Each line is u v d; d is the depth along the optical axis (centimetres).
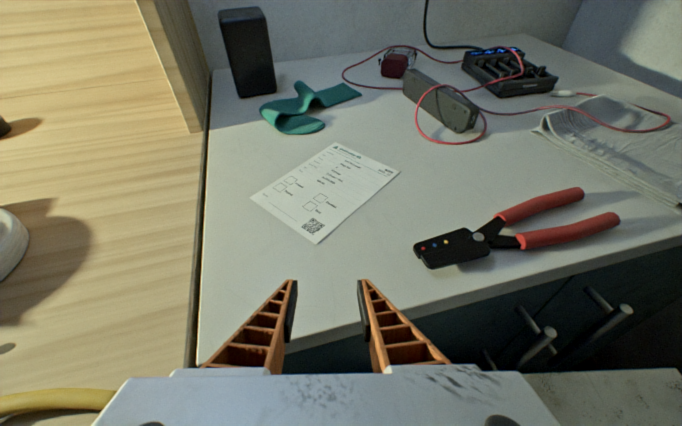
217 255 29.2
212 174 38.1
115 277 27.8
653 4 60.7
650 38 62.3
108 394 20.3
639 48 64.3
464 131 43.7
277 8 58.5
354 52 67.8
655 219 31.0
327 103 49.9
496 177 36.3
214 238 30.7
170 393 5.4
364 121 46.4
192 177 37.8
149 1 33.8
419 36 69.1
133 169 39.3
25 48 51.6
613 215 29.5
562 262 27.7
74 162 40.7
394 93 52.9
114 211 33.9
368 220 31.9
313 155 40.5
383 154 40.2
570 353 40.1
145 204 34.6
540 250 28.7
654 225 30.5
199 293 28.3
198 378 5.7
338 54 67.2
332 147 41.6
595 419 32.2
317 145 42.1
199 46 57.6
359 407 5.1
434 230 30.8
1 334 24.3
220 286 26.8
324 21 62.1
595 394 33.8
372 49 68.4
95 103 53.1
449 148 40.8
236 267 28.2
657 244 29.6
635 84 52.9
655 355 73.2
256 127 45.9
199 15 56.2
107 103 53.0
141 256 29.4
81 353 23.1
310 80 57.7
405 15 65.3
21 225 30.6
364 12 62.9
